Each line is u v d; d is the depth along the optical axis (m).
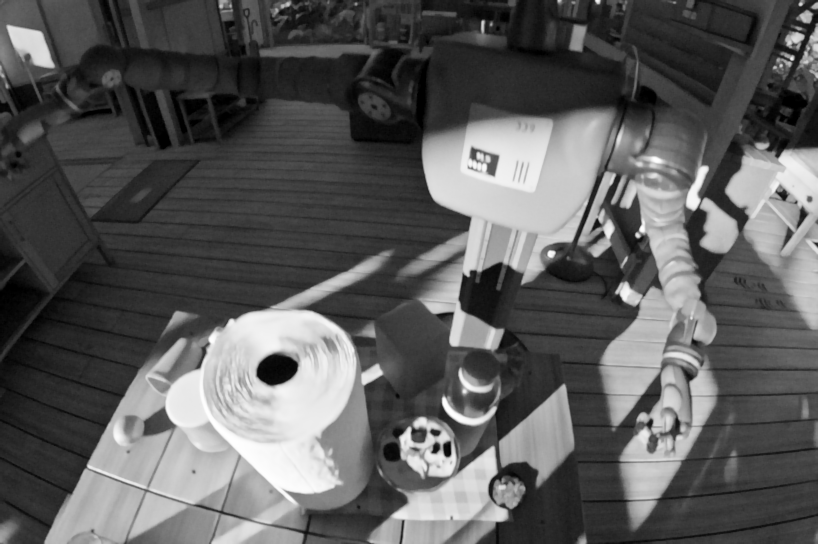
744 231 2.279
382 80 0.539
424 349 0.472
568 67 0.432
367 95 0.565
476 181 0.575
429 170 0.625
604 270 1.928
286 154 2.856
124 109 2.711
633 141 0.429
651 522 1.011
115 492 0.457
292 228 2.144
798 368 1.413
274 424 0.294
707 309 0.496
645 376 1.440
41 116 0.408
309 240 2.064
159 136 2.931
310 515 0.474
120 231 2.124
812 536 0.857
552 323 1.659
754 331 1.600
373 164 2.728
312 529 0.453
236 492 0.483
